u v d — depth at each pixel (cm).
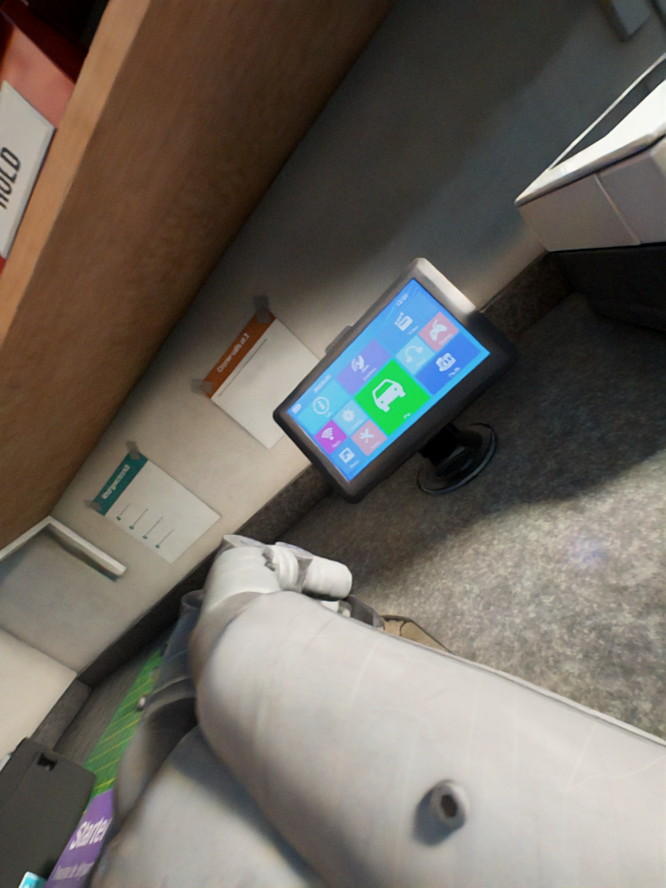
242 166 33.5
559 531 20.7
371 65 36.0
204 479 61.9
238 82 24.9
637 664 13.8
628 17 31.5
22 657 90.8
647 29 32.5
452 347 26.9
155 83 19.8
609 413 24.1
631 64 33.7
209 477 61.6
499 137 37.3
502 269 42.7
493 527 24.9
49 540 73.8
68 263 24.7
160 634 80.4
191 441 58.7
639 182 16.3
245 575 5.9
